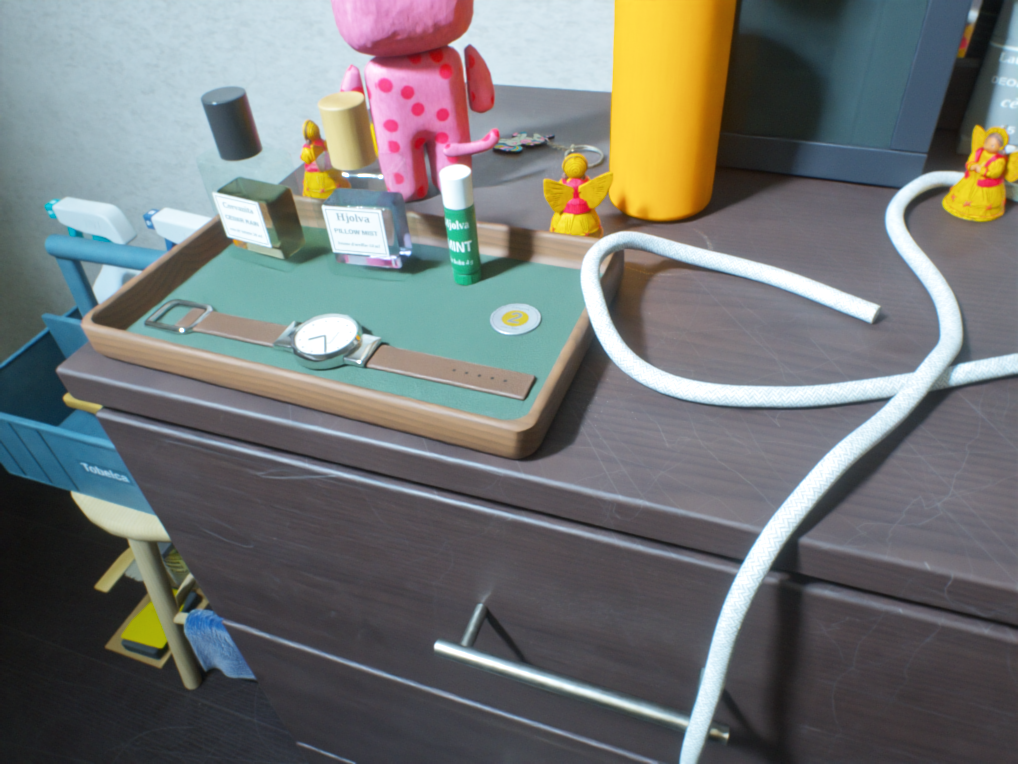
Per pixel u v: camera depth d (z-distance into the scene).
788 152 0.518
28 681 1.164
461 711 0.541
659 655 0.397
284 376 0.362
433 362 0.384
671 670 0.403
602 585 0.371
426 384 0.376
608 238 0.412
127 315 0.432
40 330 1.309
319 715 0.660
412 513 0.387
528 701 0.491
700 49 0.414
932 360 0.346
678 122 0.440
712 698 0.339
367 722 0.628
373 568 0.442
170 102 0.875
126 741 1.084
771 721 0.402
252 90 0.825
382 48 0.454
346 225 0.426
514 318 0.410
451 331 0.407
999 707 0.328
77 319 0.911
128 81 0.876
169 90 0.864
